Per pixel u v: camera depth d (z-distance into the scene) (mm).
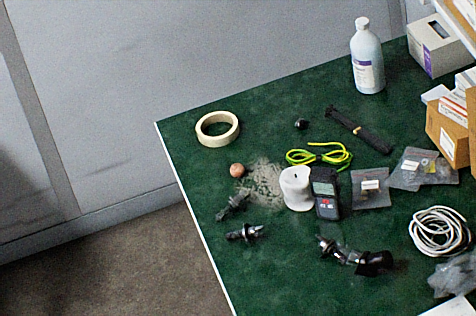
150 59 3531
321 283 2465
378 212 2581
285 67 3698
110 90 3555
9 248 3795
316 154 2718
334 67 2963
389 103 2829
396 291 2412
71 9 3348
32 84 3456
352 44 2795
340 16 3643
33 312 3654
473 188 2579
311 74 2960
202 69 3609
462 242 2465
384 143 2718
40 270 3780
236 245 2588
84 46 3435
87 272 3737
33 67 3425
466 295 2370
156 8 3431
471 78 2726
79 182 3728
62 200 3747
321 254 2504
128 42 3472
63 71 3464
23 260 3827
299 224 2598
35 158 3622
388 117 2795
